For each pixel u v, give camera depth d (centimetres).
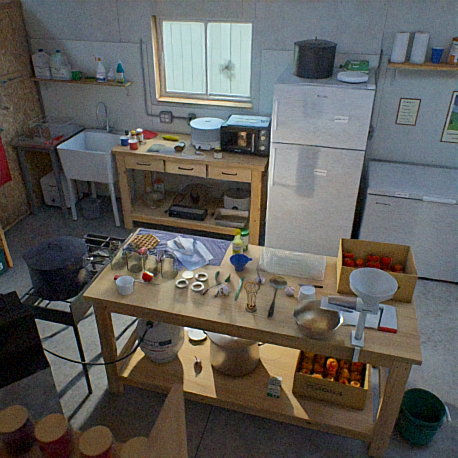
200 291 255.8
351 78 339.6
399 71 387.4
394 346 220.0
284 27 395.6
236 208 463.9
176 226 459.7
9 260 415.6
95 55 444.5
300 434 272.4
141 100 465.8
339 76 346.3
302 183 379.3
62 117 501.9
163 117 463.4
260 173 404.5
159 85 462.9
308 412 262.9
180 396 86.1
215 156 411.3
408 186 374.1
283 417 264.2
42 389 207.6
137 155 426.3
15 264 423.3
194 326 246.3
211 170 416.6
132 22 429.4
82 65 464.1
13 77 452.2
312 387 266.5
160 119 465.4
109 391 298.3
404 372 222.3
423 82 386.6
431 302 376.8
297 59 356.9
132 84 459.7
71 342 337.5
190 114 454.8
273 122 359.7
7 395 197.8
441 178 387.7
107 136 483.5
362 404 260.9
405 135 412.4
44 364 203.3
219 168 413.3
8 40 441.4
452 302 376.9
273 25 397.2
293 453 261.9
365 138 346.5
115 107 477.9
